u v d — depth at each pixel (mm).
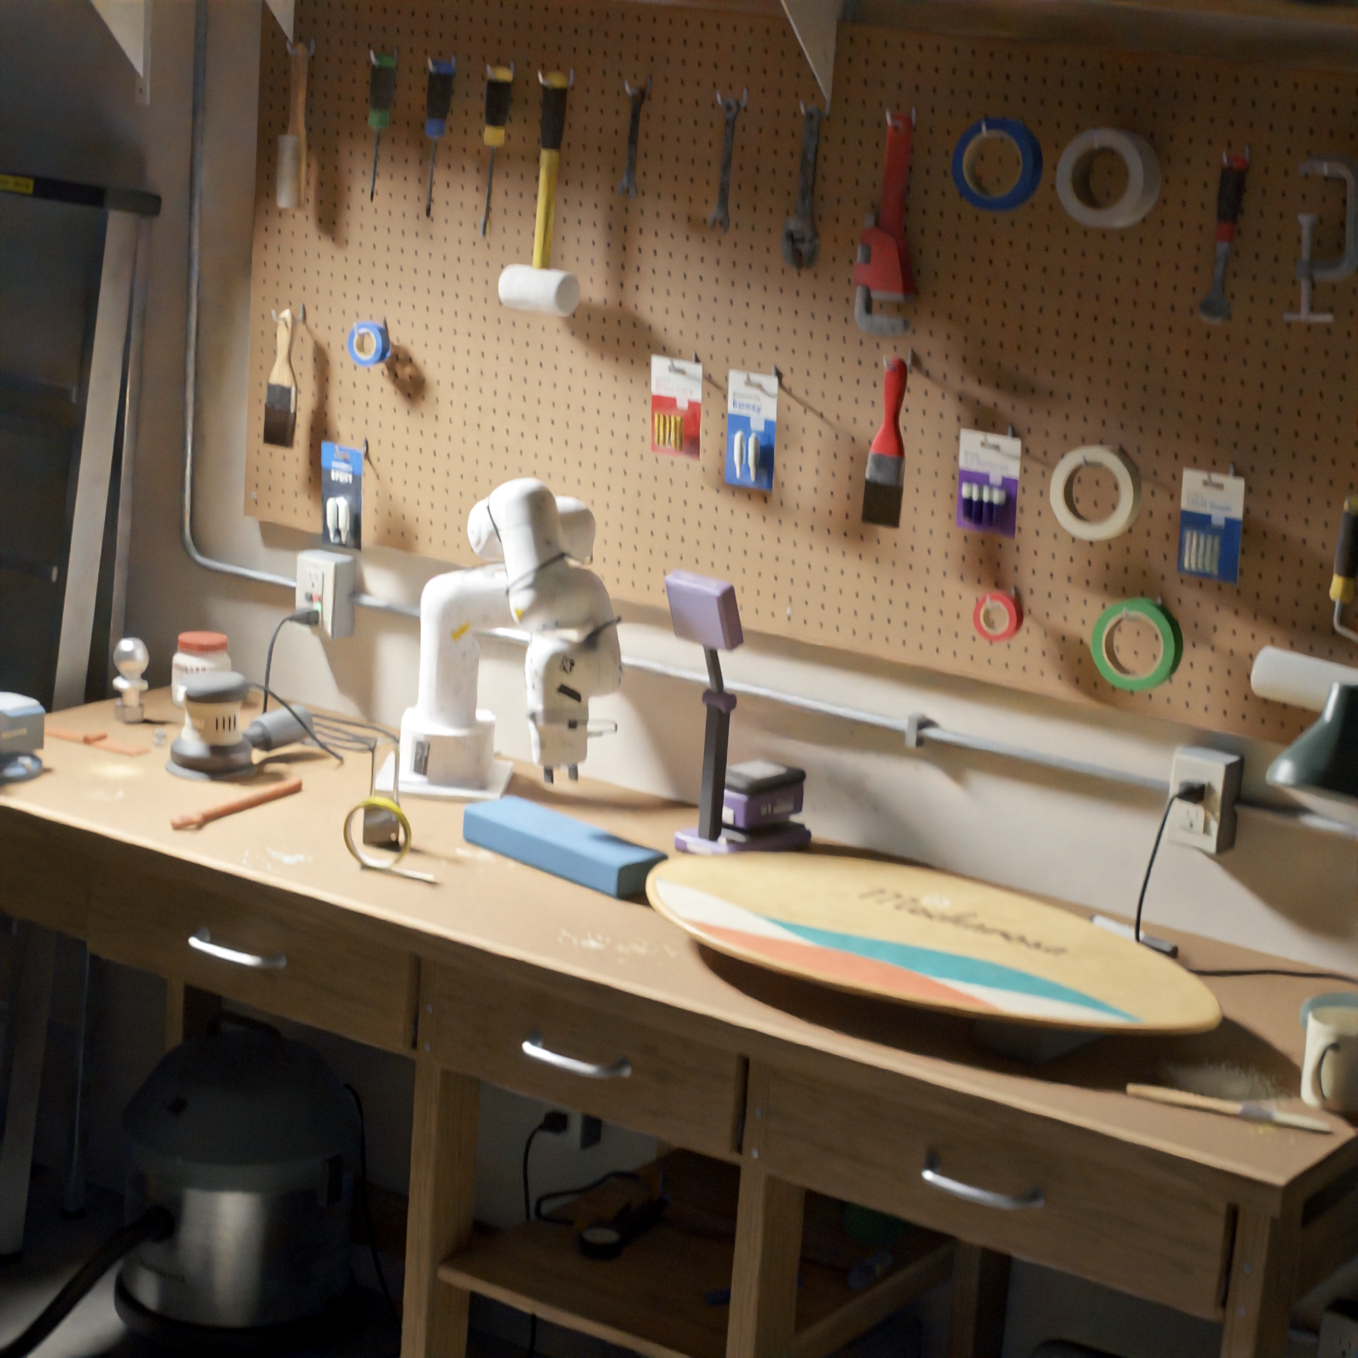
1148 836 4100
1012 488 4043
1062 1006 3596
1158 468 3978
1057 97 3971
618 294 4390
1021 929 3851
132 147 4879
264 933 4081
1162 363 3951
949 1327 4280
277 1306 4647
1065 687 4103
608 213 4377
